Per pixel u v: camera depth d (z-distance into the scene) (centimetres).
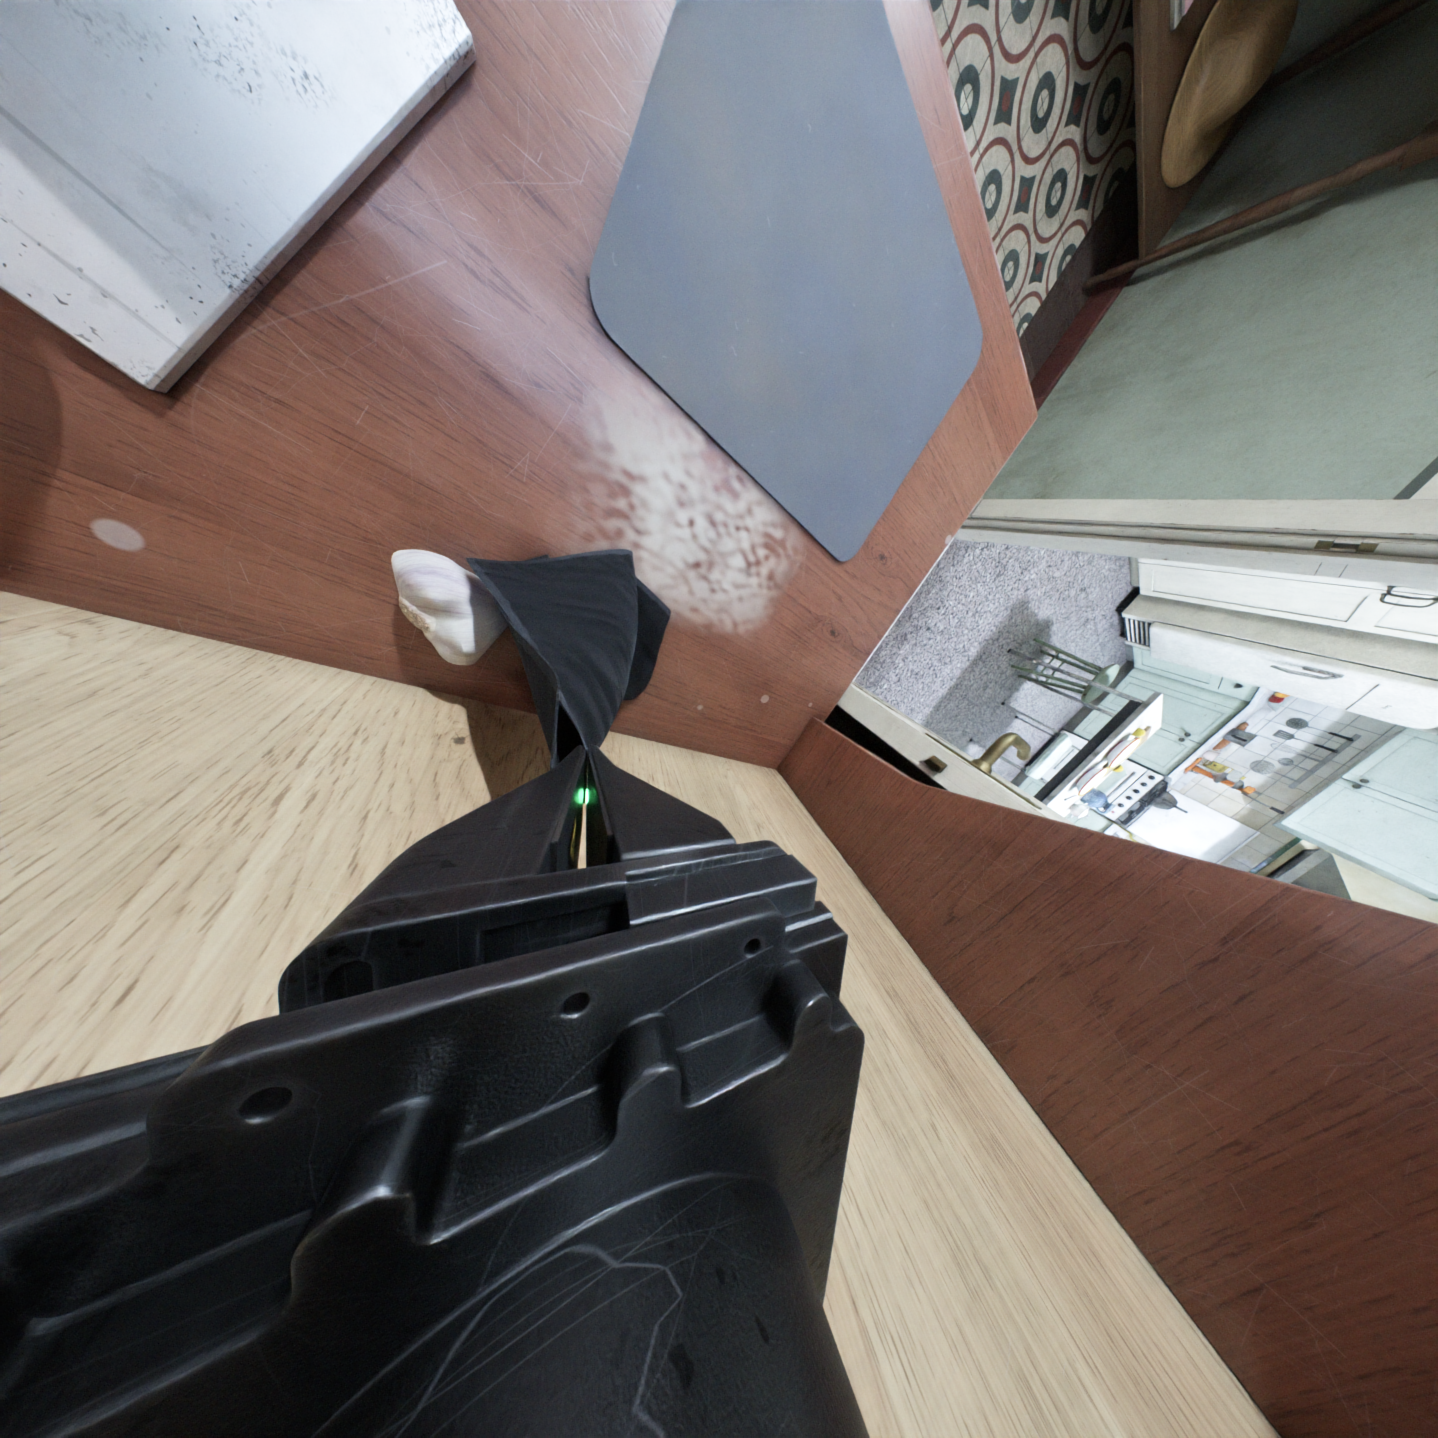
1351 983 15.2
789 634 36.6
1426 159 70.6
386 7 12.5
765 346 22.7
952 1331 11.7
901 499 33.8
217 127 12.3
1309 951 16.1
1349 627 181.3
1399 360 69.6
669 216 18.1
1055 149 93.4
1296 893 16.7
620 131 16.4
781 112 17.9
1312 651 192.1
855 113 19.0
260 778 14.9
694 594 29.9
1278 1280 14.7
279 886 12.3
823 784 41.0
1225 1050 17.0
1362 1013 14.8
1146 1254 17.2
